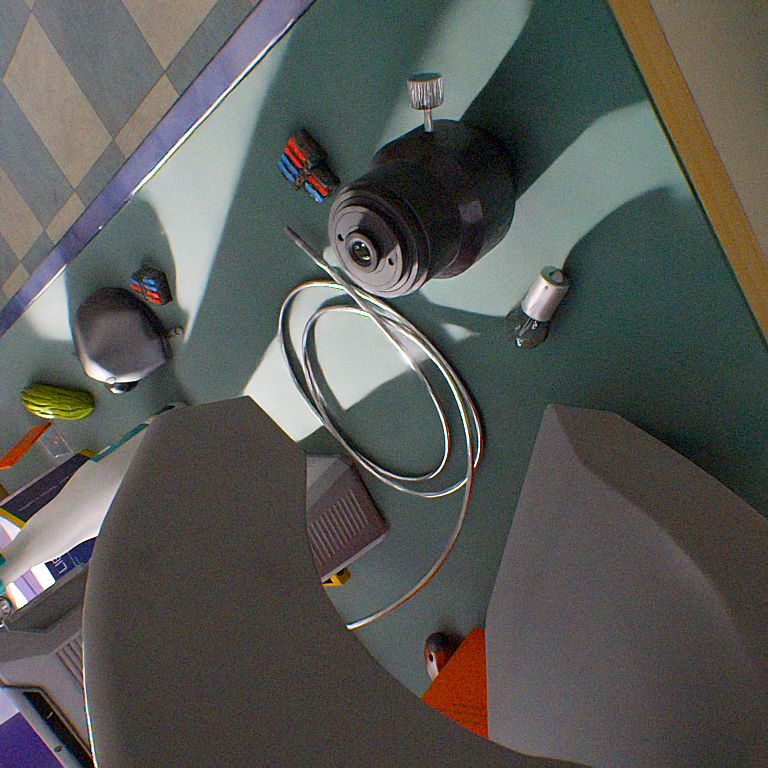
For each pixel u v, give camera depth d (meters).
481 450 0.458
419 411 0.483
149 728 0.062
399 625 0.666
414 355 0.457
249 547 0.083
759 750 0.068
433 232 0.296
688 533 0.095
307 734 0.063
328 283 0.465
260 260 0.504
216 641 0.071
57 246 0.691
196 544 0.083
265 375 0.581
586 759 0.116
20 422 1.087
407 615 0.646
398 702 0.067
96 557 0.082
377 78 0.365
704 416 0.351
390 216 0.292
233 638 0.071
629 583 0.103
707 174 0.308
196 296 0.582
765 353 0.315
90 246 0.650
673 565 0.094
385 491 0.561
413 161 0.308
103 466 0.632
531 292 0.356
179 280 0.586
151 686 0.066
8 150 1.982
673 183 0.301
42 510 0.625
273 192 0.459
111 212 0.595
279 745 0.062
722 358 0.329
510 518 0.484
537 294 0.353
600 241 0.336
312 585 0.078
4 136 1.954
